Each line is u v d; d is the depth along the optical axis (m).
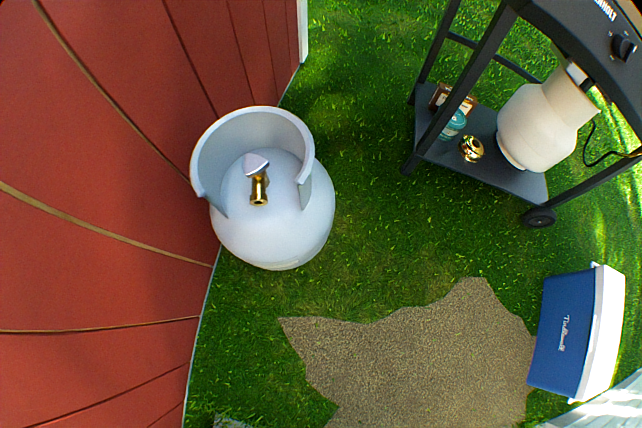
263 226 0.445
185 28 0.281
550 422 0.492
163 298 0.473
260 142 0.476
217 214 0.478
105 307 0.285
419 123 0.744
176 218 0.478
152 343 0.433
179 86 0.347
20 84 0.063
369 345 0.688
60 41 0.089
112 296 0.303
